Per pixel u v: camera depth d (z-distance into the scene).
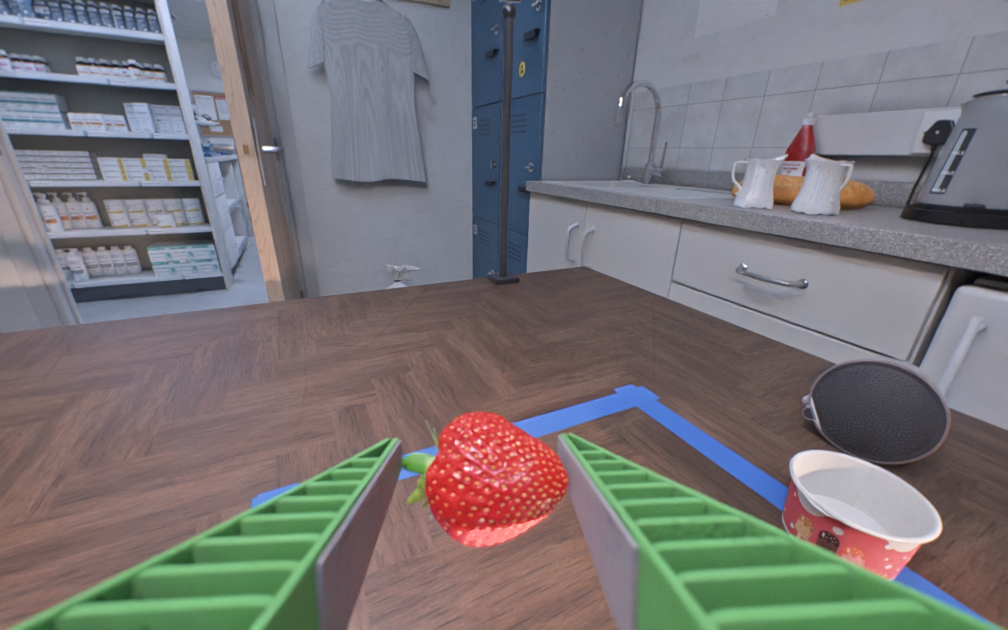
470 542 0.115
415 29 1.980
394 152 2.049
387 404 0.482
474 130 2.211
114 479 0.363
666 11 1.545
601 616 0.266
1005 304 0.559
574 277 1.014
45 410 0.453
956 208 0.722
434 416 0.463
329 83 1.837
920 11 0.941
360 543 0.089
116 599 0.061
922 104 0.955
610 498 0.088
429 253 2.414
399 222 2.273
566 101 1.637
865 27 1.033
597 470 0.112
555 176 1.735
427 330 0.686
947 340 0.616
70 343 0.605
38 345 0.596
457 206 2.387
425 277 2.456
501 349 0.627
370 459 0.116
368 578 0.285
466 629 0.256
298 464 0.386
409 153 2.089
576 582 0.287
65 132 2.404
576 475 0.113
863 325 0.716
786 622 0.053
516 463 0.115
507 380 0.541
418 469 0.133
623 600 0.077
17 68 2.324
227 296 2.930
